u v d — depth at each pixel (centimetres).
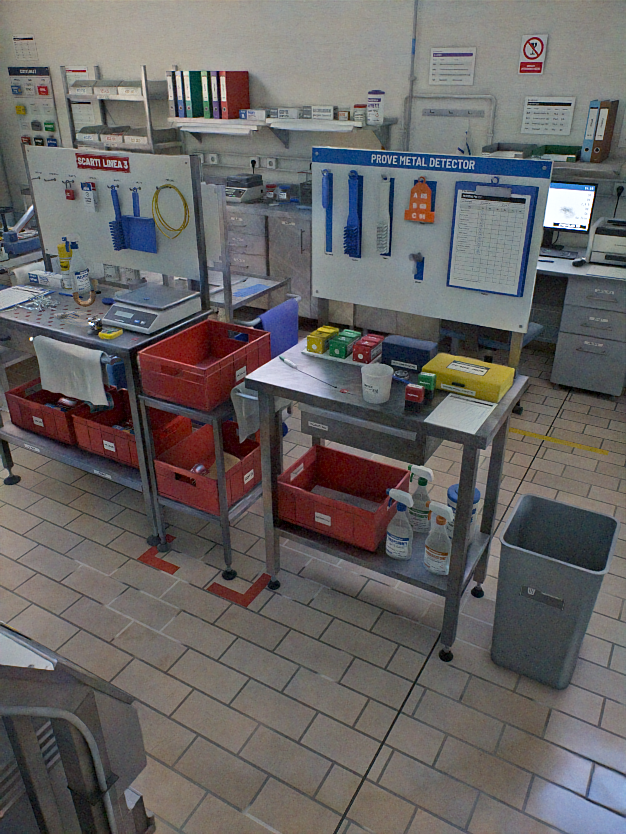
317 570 263.7
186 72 484.1
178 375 254.5
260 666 221.5
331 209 218.1
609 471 327.7
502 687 213.7
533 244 190.4
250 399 221.6
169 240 266.5
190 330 256.0
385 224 207.2
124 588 254.8
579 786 184.3
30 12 572.2
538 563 194.4
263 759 191.7
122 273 334.8
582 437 357.8
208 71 477.2
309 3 449.8
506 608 208.2
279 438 269.5
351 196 209.6
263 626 237.3
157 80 531.7
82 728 73.9
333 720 203.1
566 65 389.6
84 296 288.3
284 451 345.5
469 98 423.5
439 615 241.9
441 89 429.8
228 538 252.0
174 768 189.3
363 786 184.4
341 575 261.1
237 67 495.6
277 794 182.4
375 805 179.7
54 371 248.5
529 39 392.6
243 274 329.9
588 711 205.7
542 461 336.2
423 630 235.5
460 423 184.5
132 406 249.6
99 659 224.3
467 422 185.0
